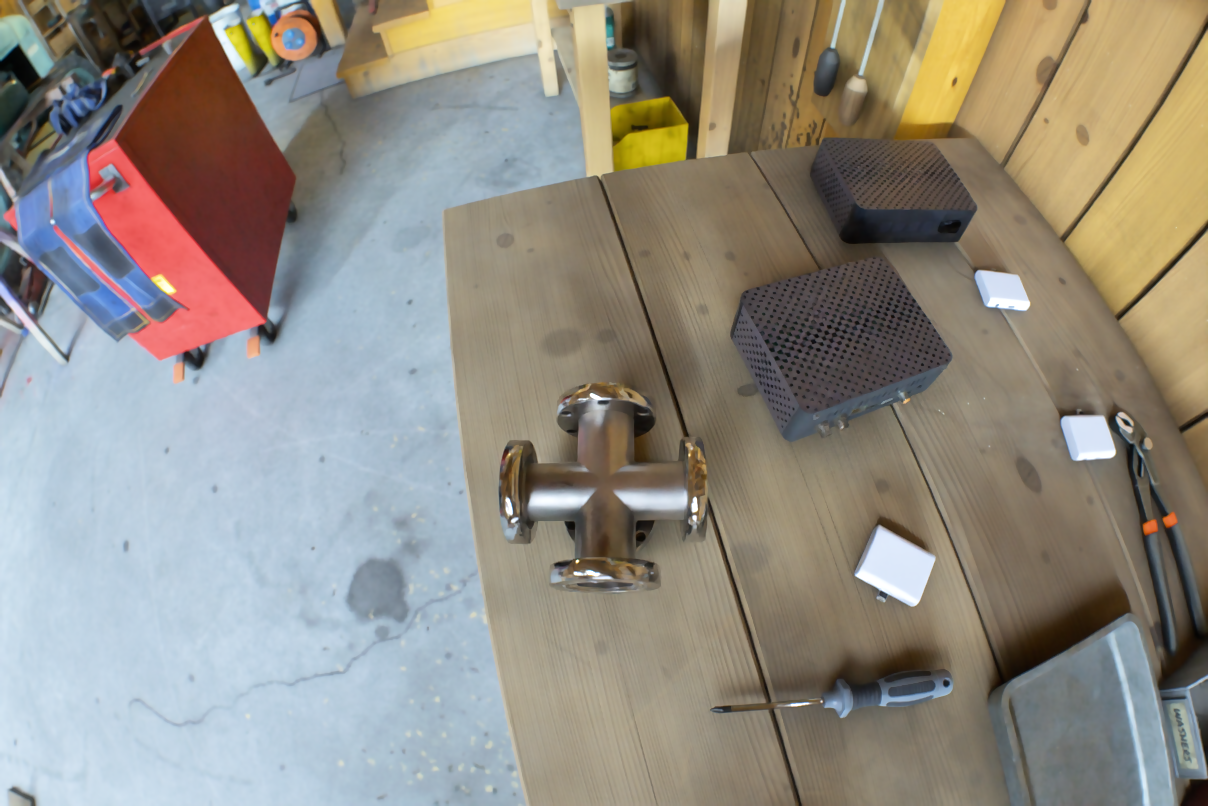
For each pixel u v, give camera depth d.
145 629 1.120
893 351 0.393
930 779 0.303
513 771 1.016
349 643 1.138
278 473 1.338
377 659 1.123
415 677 1.107
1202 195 0.326
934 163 0.503
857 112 0.637
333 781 0.986
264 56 2.545
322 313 1.585
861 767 0.313
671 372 0.457
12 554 1.186
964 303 0.488
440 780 1.002
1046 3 0.416
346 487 1.318
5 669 0.988
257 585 1.195
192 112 1.050
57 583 1.156
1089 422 0.408
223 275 1.201
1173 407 0.426
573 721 0.336
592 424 0.347
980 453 0.415
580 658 0.356
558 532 0.397
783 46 1.057
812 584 0.374
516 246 0.527
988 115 0.591
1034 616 0.350
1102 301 0.493
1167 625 0.321
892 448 0.420
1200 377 0.382
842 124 0.712
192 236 1.063
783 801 0.306
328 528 1.268
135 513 1.278
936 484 0.405
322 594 1.190
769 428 0.431
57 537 1.229
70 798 0.838
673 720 0.335
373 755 1.021
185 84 1.004
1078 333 0.472
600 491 0.325
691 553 0.388
